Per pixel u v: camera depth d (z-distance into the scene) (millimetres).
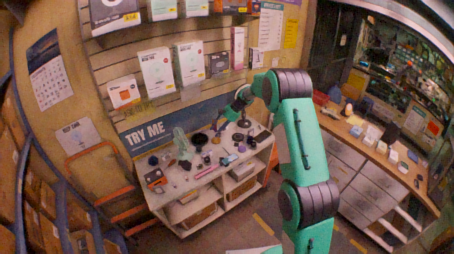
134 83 621
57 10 323
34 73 364
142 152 1044
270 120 1874
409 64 2214
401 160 837
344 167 1211
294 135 329
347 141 1123
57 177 651
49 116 526
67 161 675
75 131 676
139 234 1275
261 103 1663
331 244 1175
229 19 956
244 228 1420
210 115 1288
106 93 717
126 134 907
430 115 1618
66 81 543
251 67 998
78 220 688
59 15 351
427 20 384
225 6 698
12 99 238
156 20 545
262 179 1669
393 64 3751
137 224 1360
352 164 1135
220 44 1018
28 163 428
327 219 284
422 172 720
